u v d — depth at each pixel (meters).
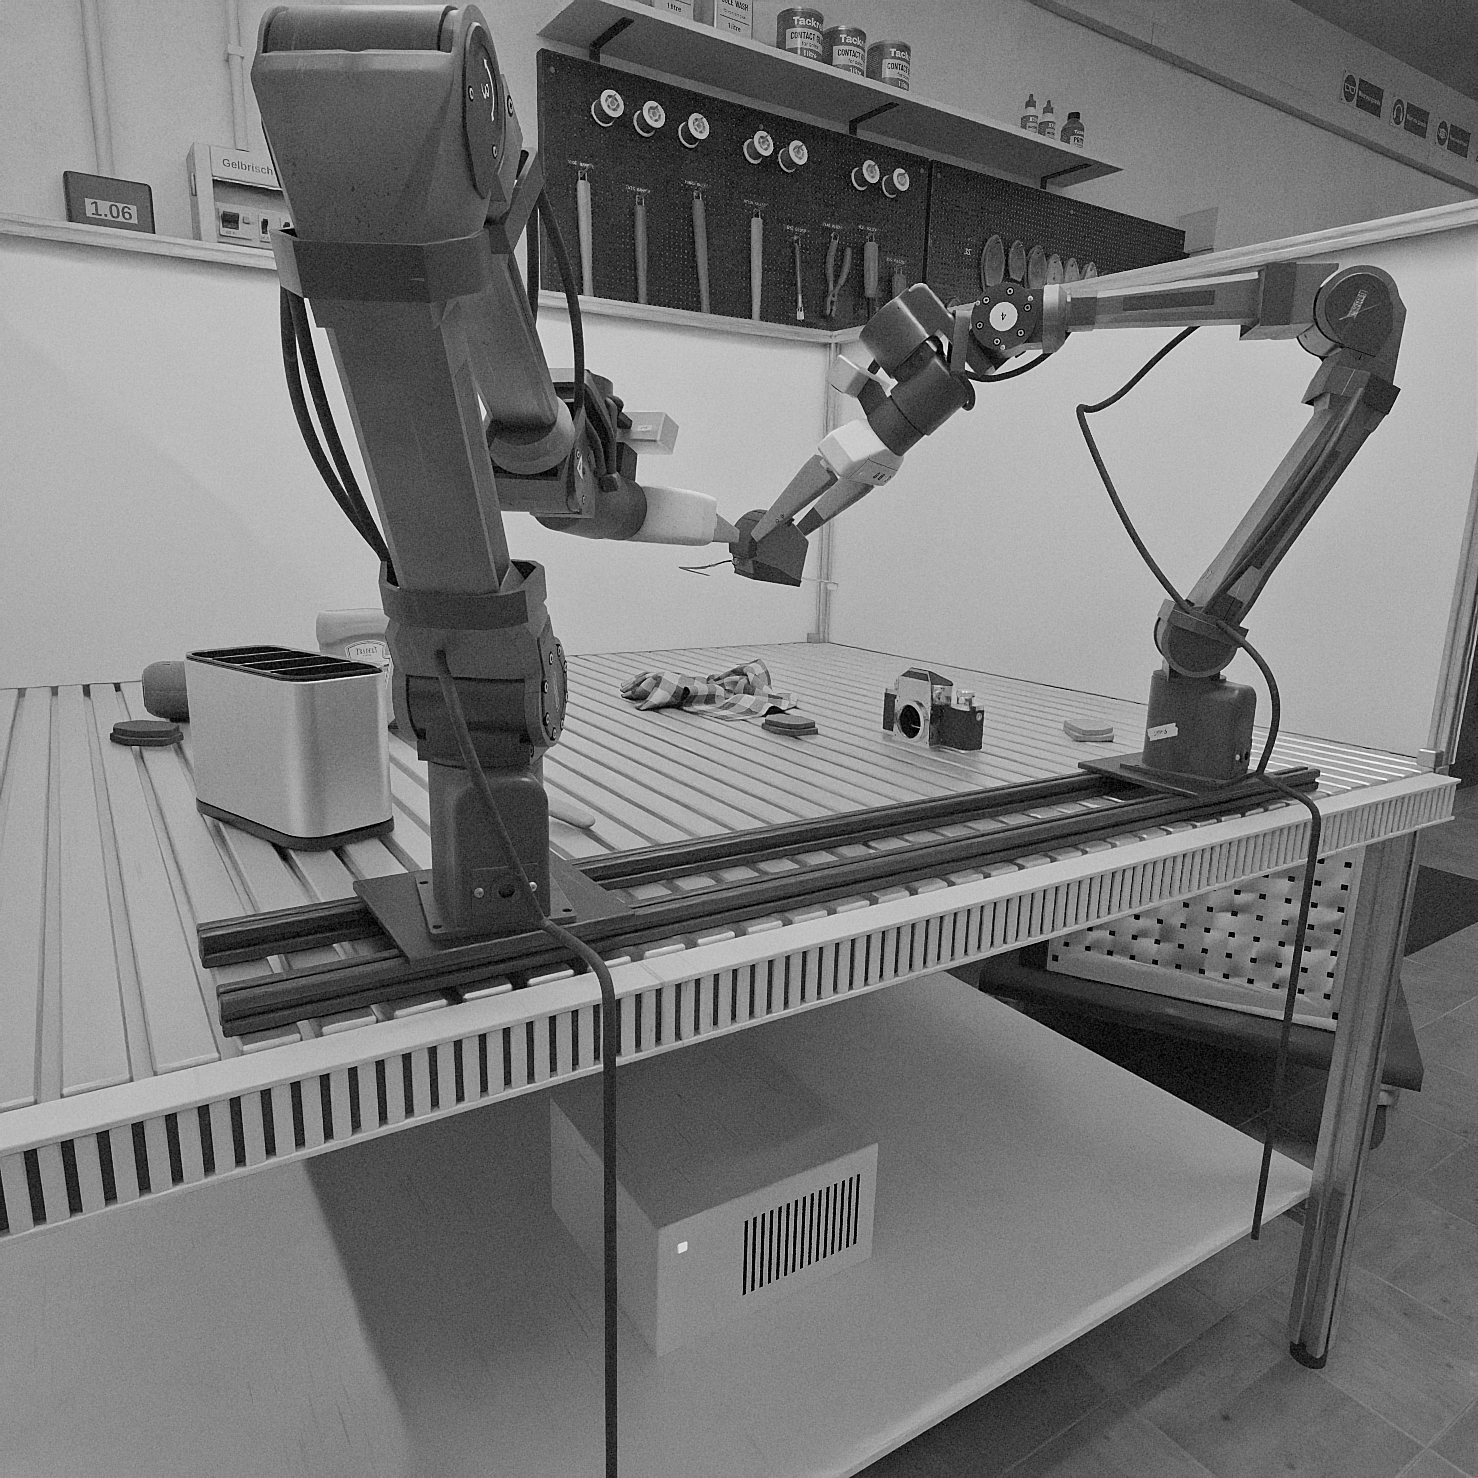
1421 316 1.108
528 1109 1.381
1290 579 1.254
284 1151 0.474
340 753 0.756
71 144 1.778
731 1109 1.145
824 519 1.063
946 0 2.726
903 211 2.744
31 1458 0.865
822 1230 1.071
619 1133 1.096
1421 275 1.104
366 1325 1.013
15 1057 0.471
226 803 0.809
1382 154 3.988
